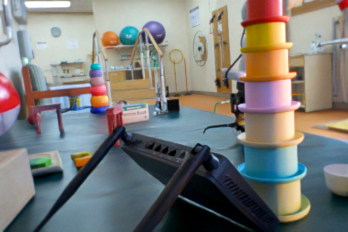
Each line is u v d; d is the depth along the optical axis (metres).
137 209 0.474
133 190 0.555
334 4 4.045
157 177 0.475
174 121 1.262
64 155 0.849
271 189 0.403
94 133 1.148
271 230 0.354
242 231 0.386
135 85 5.269
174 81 8.810
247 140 0.425
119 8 8.077
